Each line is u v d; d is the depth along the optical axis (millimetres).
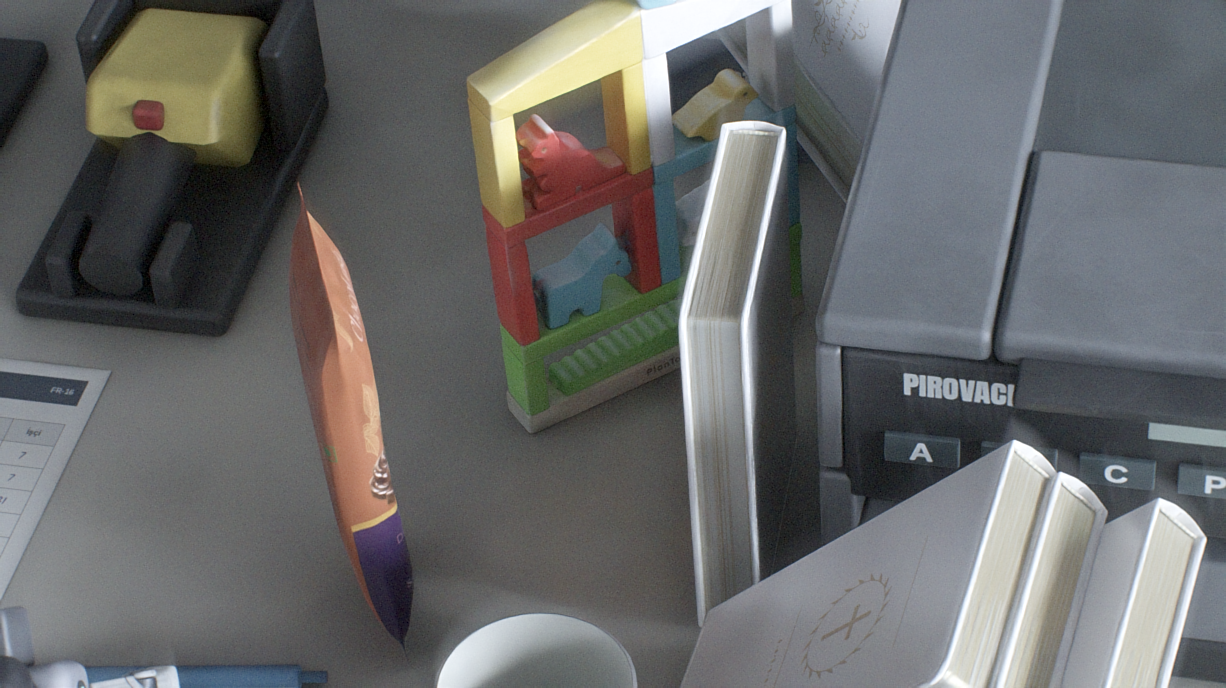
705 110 1352
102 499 1394
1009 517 1147
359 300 1476
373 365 1444
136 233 1450
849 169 1467
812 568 1226
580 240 1495
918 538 1169
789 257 1316
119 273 1450
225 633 1333
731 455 1247
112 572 1362
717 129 1355
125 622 1341
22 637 1098
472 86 1290
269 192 1511
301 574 1354
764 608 1237
